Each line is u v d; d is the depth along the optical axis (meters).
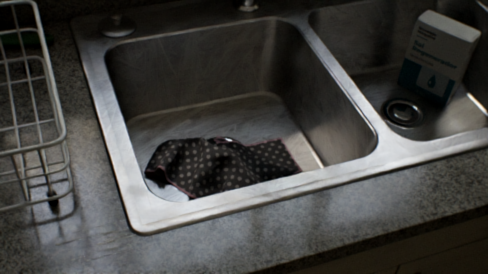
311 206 0.789
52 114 0.891
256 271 0.716
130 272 0.705
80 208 0.769
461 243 0.969
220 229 0.756
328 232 0.760
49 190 0.737
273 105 1.183
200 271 0.711
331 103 1.007
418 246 0.920
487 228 0.963
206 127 1.130
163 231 0.748
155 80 1.101
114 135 0.862
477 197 0.814
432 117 1.180
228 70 1.145
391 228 0.770
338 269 0.880
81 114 0.894
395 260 0.927
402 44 1.264
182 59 1.091
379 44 1.240
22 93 0.921
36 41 0.997
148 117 1.142
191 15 1.090
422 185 0.825
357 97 0.948
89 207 0.771
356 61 1.249
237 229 0.757
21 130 0.864
